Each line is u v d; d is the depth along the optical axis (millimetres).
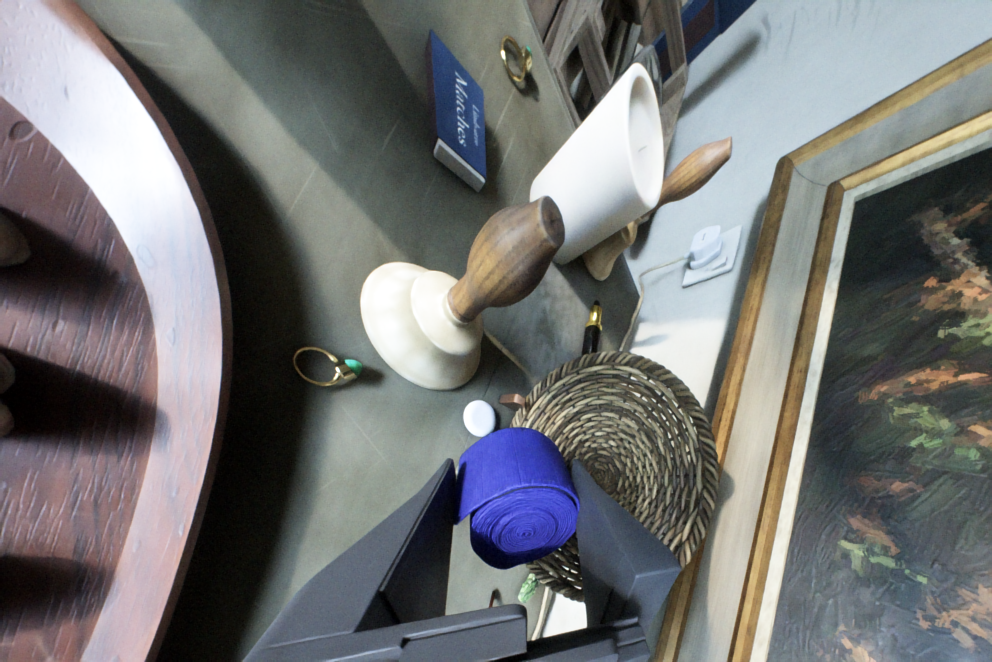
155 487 103
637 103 167
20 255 79
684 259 457
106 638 100
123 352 95
